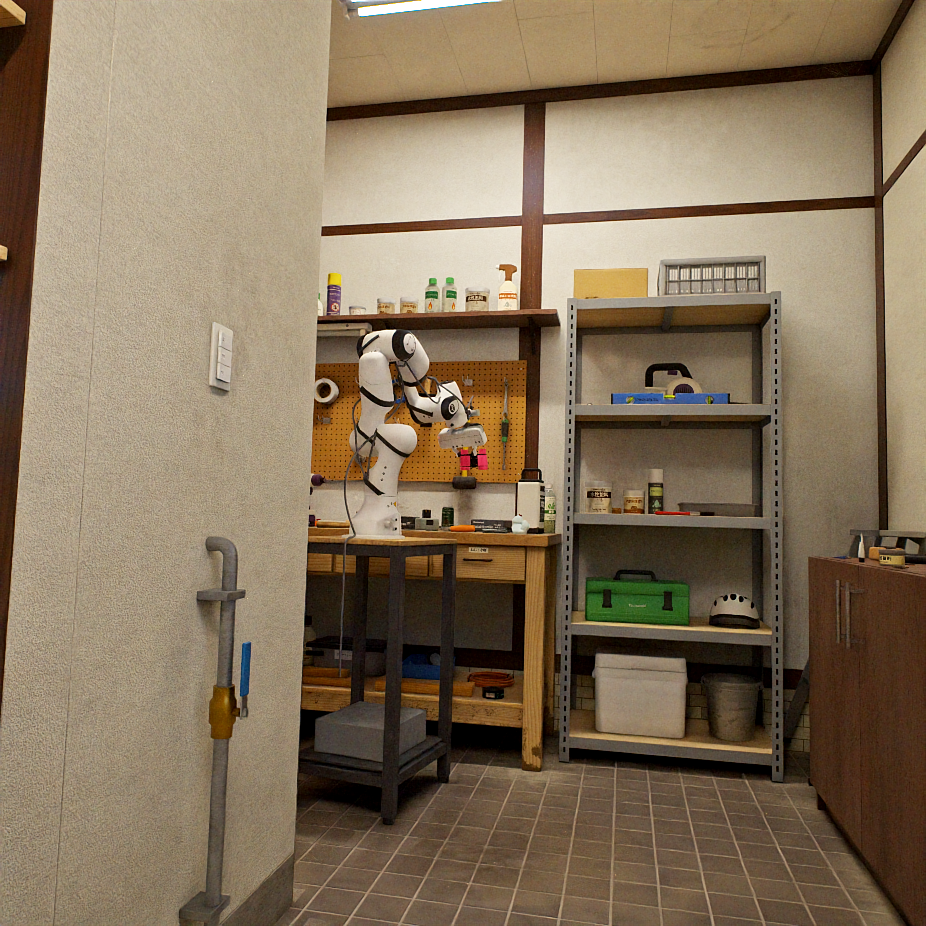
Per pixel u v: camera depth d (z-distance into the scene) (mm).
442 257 3658
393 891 1879
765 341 3320
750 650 3230
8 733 966
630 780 2745
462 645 3484
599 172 3534
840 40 3191
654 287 3438
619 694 2994
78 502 1085
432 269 3664
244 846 1577
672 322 3344
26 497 991
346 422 3665
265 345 1643
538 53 3339
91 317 1107
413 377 2791
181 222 1328
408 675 3199
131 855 1212
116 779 1174
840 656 2194
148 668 1250
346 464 3648
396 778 2305
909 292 2869
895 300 3017
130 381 1196
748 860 2112
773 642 2804
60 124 1042
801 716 3164
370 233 3742
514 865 2040
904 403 2907
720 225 3401
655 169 3481
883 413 3126
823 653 2380
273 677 1699
